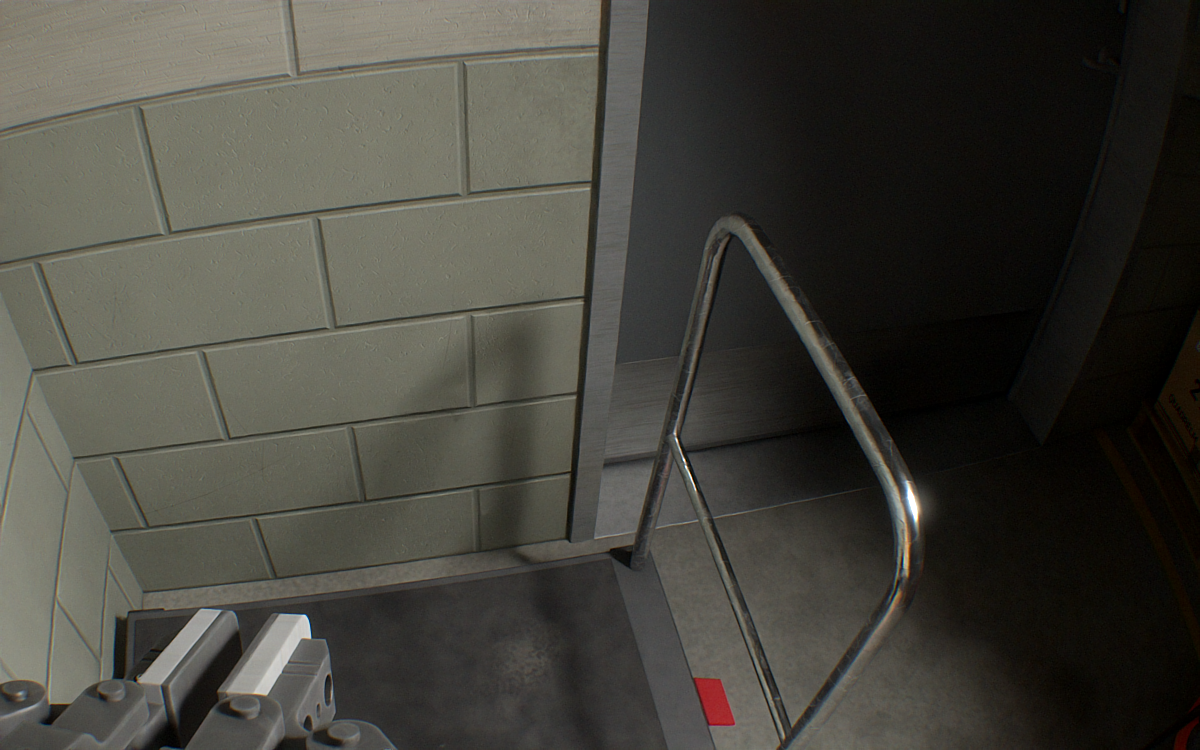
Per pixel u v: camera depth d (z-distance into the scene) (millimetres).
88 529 1443
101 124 1036
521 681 1376
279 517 1612
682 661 1397
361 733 133
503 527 1745
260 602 1481
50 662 1154
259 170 1131
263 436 1464
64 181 1077
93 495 1491
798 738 910
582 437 1584
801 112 1400
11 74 954
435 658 1407
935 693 1516
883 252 1648
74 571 1337
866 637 763
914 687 1531
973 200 1591
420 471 1590
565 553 1785
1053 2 1279
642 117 1365
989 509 1822
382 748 129
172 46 988
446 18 1034
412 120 1124
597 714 1333
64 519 1332
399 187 1189
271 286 1262
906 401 1985
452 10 1028
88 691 141
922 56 1348
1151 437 1925
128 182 1101
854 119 1424
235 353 1333
